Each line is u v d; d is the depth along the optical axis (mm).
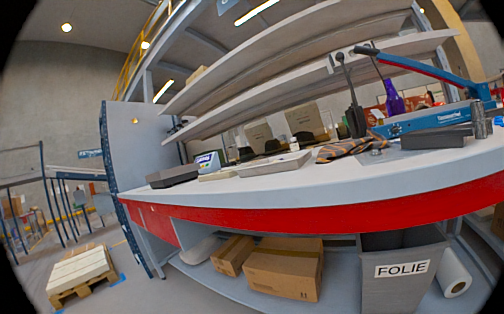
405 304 267
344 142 359
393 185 121
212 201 261
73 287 534
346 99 9472
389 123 331
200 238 524
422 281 241
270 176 287
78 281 592
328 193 158
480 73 801
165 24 1874
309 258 638
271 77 1253
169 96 4520
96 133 5514
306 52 952
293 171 279
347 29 680
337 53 471
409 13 446
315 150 621
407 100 663
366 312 349
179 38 2328
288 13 2308
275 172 309
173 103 1260
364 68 668
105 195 2760
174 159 1568
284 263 652
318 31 723
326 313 443
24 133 2154
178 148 1636
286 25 653
